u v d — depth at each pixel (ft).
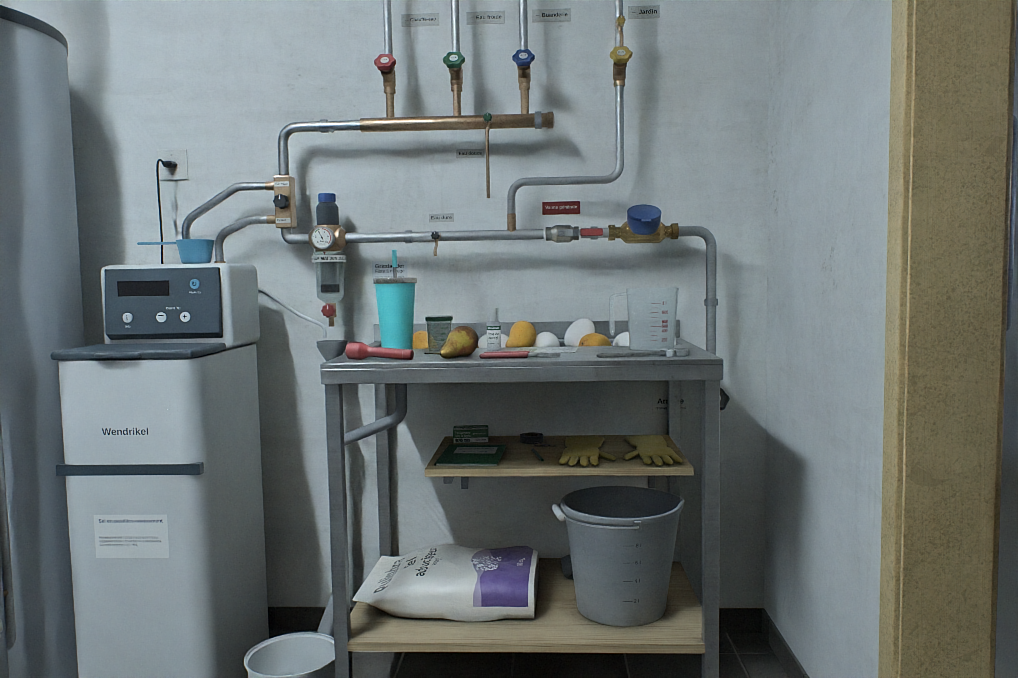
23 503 6.073
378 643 5.887
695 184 7.252
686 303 7.344
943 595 4.567
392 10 7.258
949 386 4.468
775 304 7.033
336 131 7.373
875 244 4.887
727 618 7.535
